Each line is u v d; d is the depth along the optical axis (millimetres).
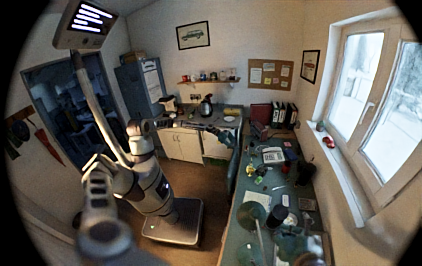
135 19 1436
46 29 480
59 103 3669
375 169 417
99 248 112
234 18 1278
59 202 836
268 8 1114
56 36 183
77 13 191
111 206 229
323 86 921
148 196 699
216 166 2184
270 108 1644
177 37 1536
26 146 536
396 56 251
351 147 622
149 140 793
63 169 952
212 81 1555
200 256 1054
